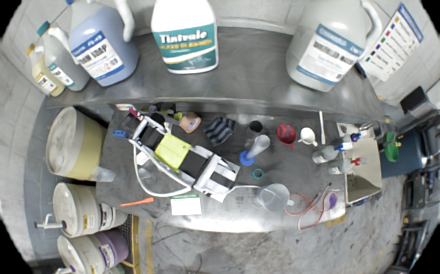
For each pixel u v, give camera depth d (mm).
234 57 268
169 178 647
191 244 1191
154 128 318
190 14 142
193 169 267
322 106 222
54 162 544
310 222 535
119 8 139
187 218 572
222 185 291
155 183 636
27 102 336
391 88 346
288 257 1071
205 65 234
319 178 624
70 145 568
